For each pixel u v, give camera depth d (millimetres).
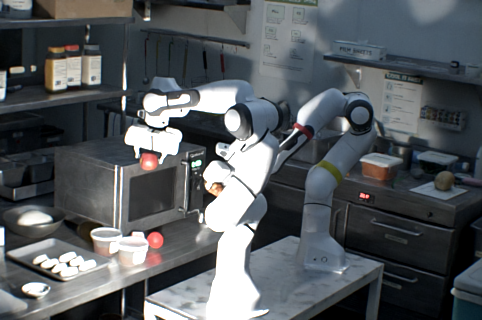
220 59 5523
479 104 4540
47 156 3820
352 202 4343
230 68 5576
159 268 2921
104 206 3097
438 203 3965
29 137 5692
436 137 4736
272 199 4588
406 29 4736
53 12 3282
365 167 4302
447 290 4086
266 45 5358
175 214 3327
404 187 4175
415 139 4821
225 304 2699
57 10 3279
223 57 5515
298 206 4487
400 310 4247
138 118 5509
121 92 3685
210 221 2606
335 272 3107
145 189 3174
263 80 5425
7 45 6552
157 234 3031
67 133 6728
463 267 4224
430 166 4441
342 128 4756
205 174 3064
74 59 3580
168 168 3228
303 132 2972
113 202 3062
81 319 3776
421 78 4729
